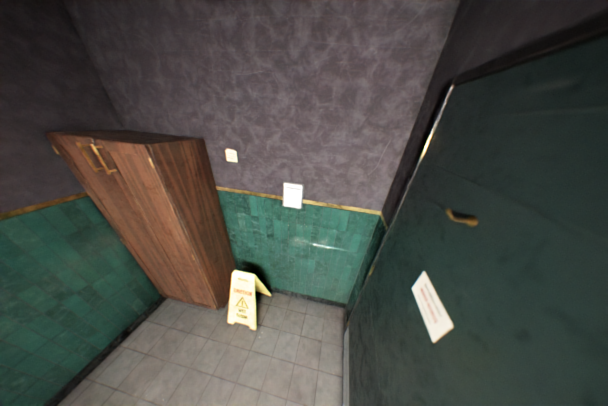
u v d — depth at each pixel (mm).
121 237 1190
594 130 208
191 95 932
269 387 1191
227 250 1518
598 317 183
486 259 319
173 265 1265
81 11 827
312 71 771
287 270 1592
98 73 970
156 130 1089
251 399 1134
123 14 800
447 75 584
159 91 955
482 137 376
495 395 265
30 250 854
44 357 961
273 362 1314
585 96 224
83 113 945
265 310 1663
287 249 1438
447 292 400
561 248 221
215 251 1353
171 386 1159
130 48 870
